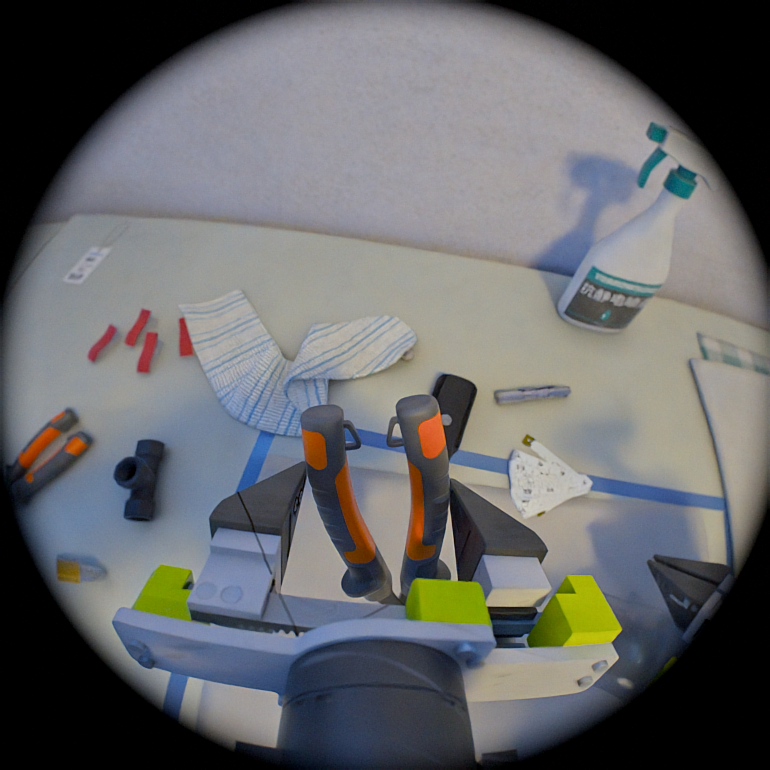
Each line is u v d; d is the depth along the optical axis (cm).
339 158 48.6
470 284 51.7
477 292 50.9
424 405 14.6
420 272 52.7
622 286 40.1
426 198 51.5
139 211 63.2
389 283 51.3
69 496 33.4
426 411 14.5
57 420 35.8
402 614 10.7
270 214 59.3
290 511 13.2
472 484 36.0
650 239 35.0
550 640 10.8
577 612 10.5
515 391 40.7
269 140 47.8
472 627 9.2
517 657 9.7
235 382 41.2
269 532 11.8
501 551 12.4
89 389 40.4
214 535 11.3
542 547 12.7
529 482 35.7
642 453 38.4
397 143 45.3
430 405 14.7
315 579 30.9
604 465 37.5
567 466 37.3
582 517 34.4
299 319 47.1
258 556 11.1
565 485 35.5
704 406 41.5
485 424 39.8
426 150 45.3
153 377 41.7
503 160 44.2
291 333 45.8
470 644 8.9
